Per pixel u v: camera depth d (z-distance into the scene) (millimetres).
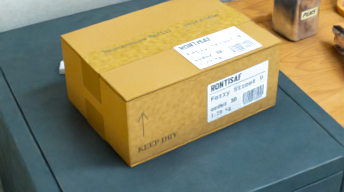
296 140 872
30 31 1117
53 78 999
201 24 907
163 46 861
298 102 942
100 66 825
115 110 806
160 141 837
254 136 880
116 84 793
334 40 1165
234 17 922
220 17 923
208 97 845
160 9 945
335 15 1273
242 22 911
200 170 827
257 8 1296
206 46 859
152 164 838
